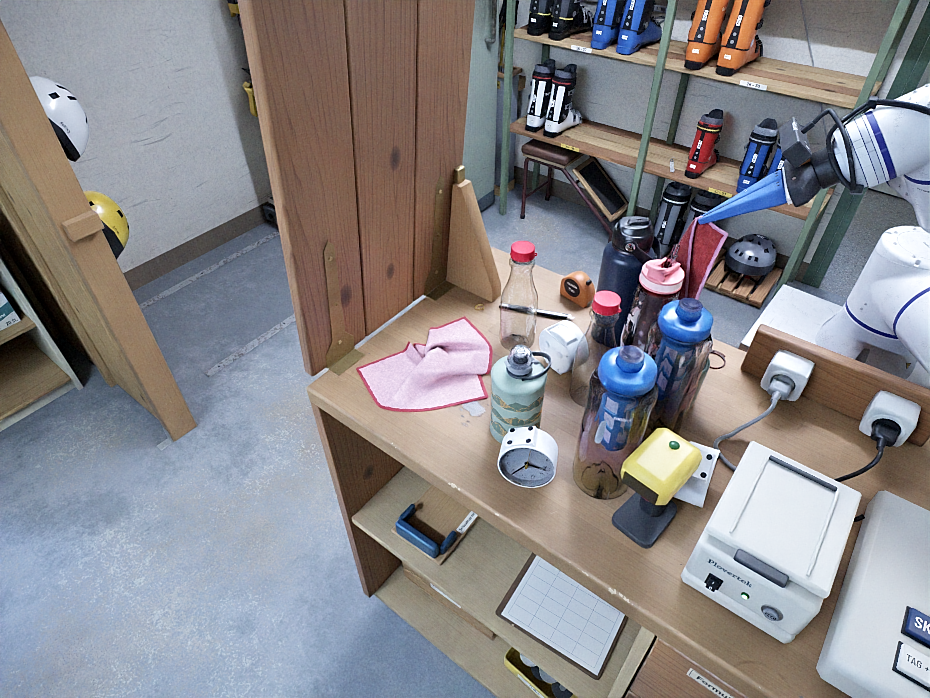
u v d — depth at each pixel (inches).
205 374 95.69
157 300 109.96
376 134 35.20
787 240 110.04
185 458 83.36
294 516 76.42
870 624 27.45
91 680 62.02
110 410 90.11
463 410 40.29
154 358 76.91
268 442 85.36
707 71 90.79
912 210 132.28
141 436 86.33
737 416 39.68
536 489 35.61
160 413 81.29
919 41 82.97
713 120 96.29
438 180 42.80
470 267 48.25
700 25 87.89
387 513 53.57
